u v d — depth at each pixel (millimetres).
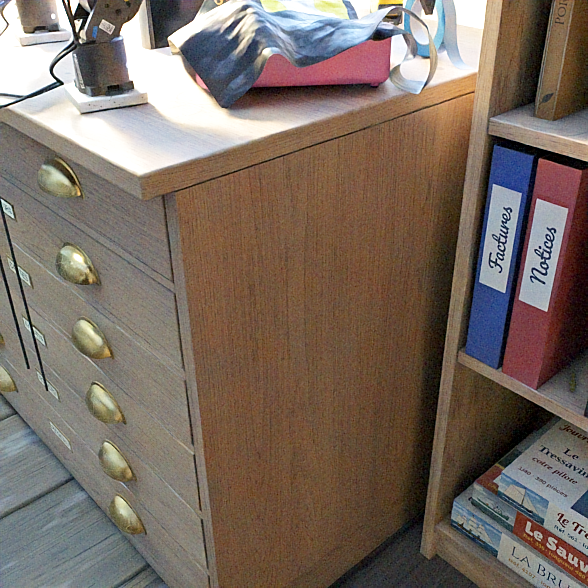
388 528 1325
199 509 949
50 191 860
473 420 1188
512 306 965
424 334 1114
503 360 996
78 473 1365
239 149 721
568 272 890
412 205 958
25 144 938
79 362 1105
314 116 789
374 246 937
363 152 849
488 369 1021
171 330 808
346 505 1162
